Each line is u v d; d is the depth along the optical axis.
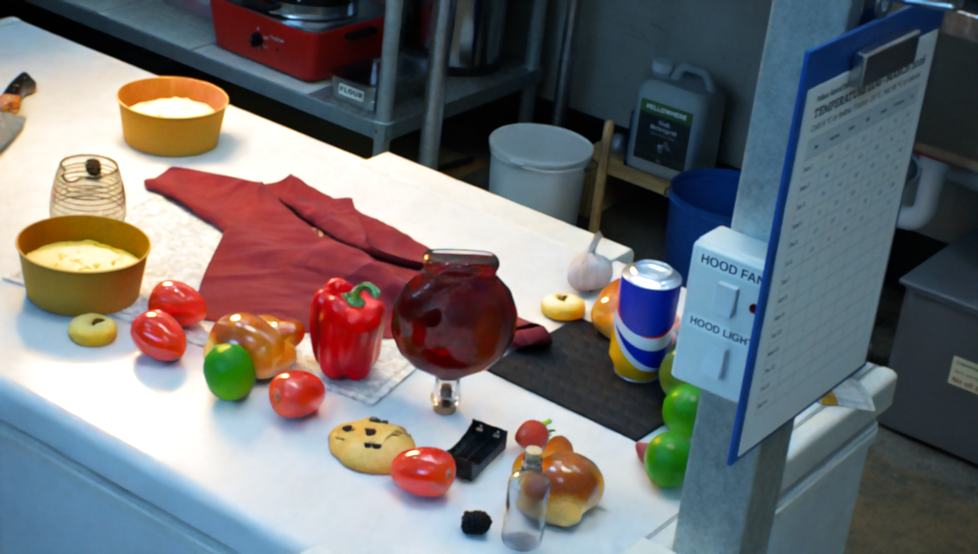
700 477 1.510
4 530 2.044
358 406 1.978
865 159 1.388
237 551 1.797
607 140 4.164
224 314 2.115
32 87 2.648
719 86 4.489
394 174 2.522
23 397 1.934
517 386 2.052
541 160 4.323
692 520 1.529
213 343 1.993
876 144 1.395
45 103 2.629
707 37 4.580
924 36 1.398
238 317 1.992
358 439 1.878
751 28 4.500
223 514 1.793
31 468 1.979
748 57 4.529
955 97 3.571
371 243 2.319
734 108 4.595
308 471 1.856
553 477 1.800
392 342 2.102
